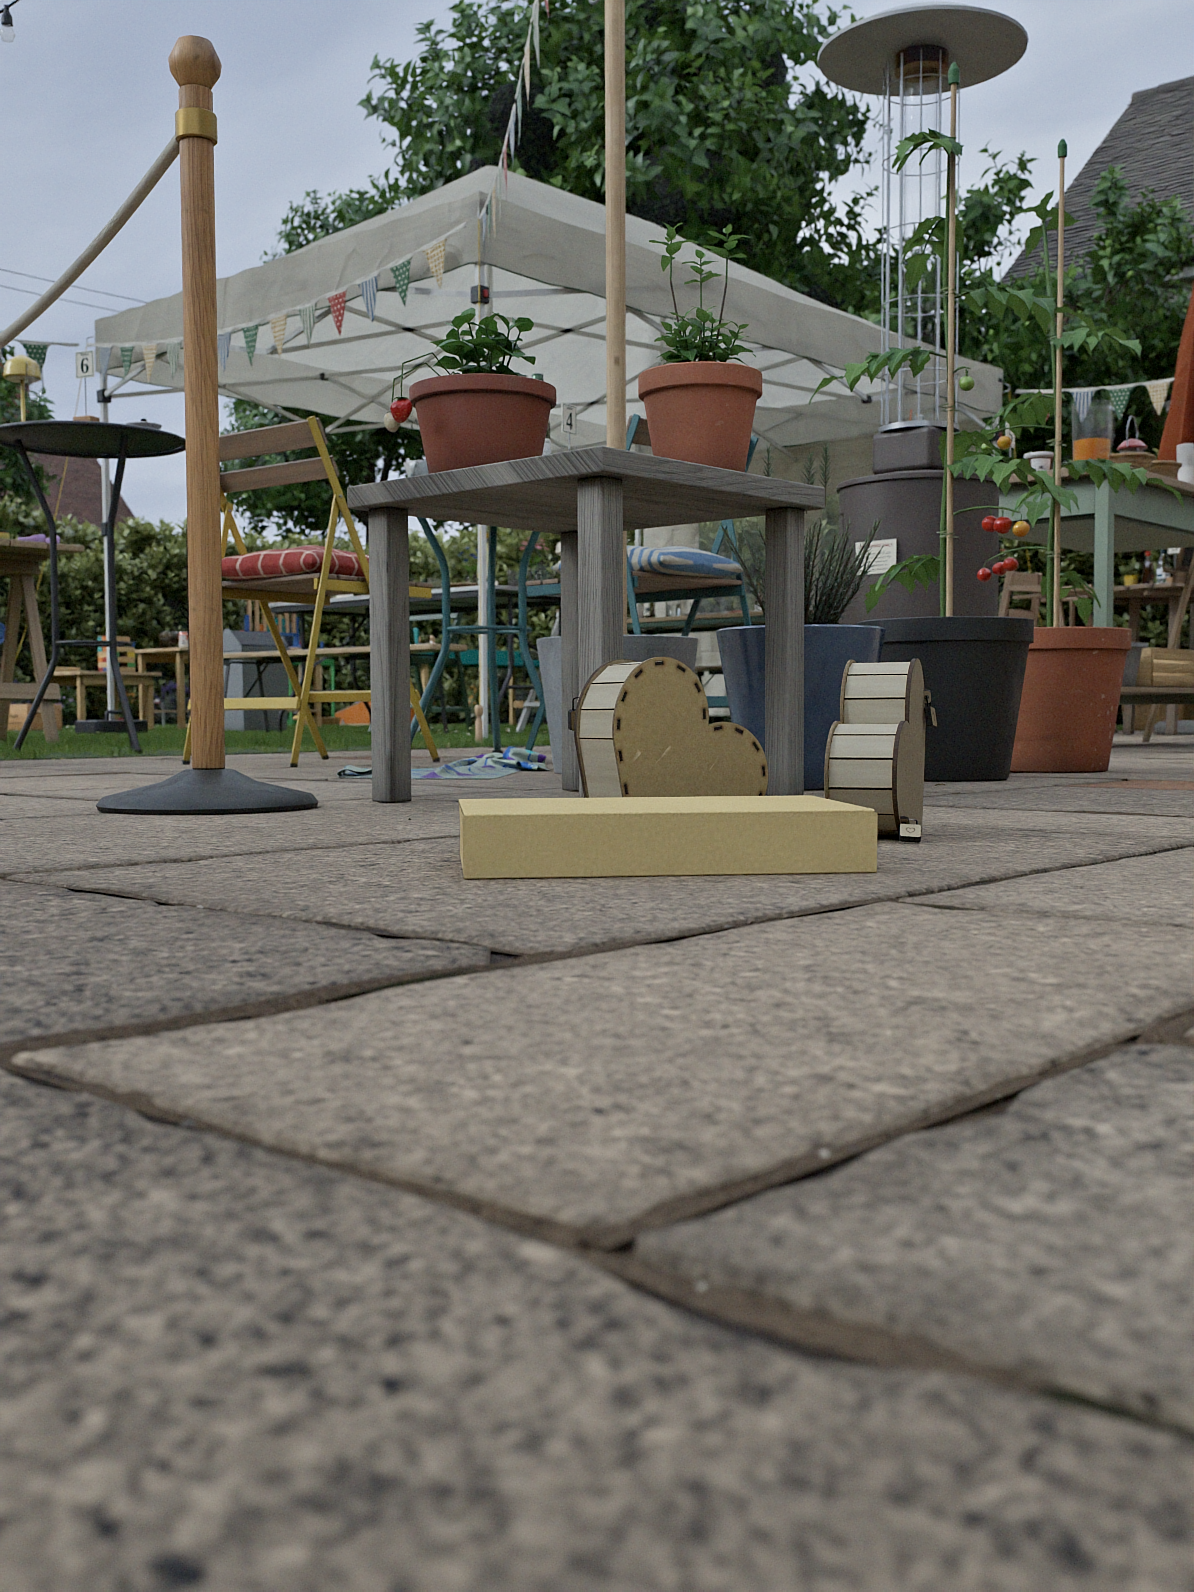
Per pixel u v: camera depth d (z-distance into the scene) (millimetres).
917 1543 224
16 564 5782
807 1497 238
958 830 1571
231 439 3722
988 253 14620
